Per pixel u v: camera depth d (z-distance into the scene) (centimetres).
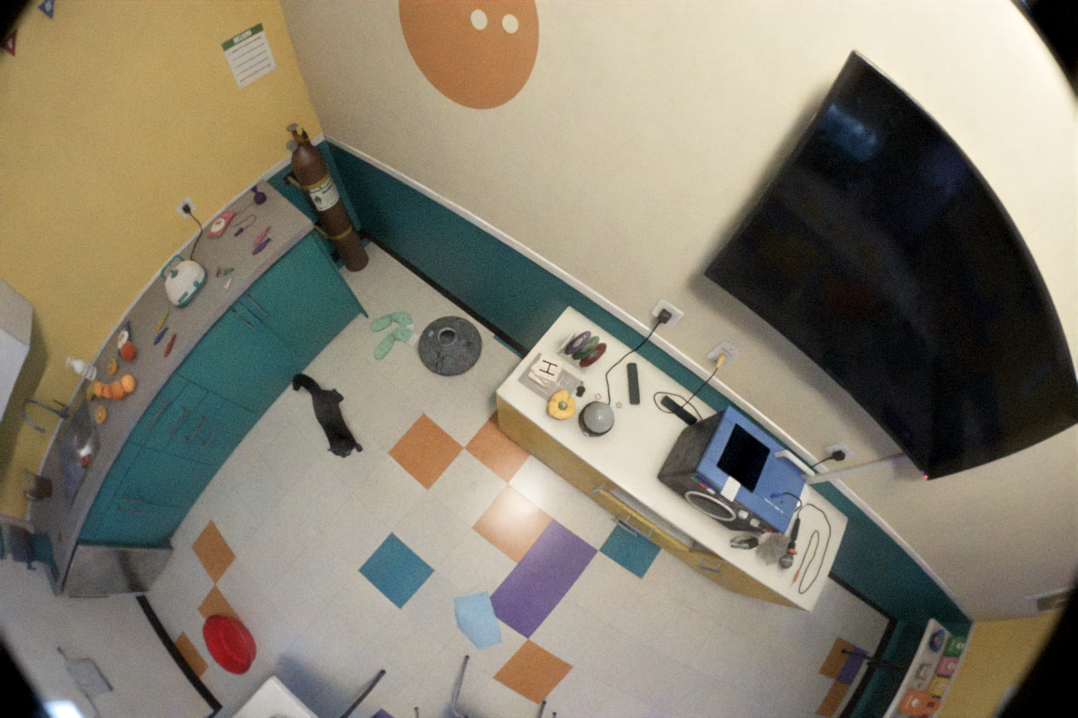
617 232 91.3
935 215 27.0
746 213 61.6
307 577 143.3
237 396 145.5
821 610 139.0
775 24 30.9
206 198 120.1
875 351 50.4
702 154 58.9
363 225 226.2
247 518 151.8
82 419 83.3
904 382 47.6
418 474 174.7
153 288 111.4
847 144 32.8
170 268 116.6
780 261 56.3
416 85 91.4
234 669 99.2
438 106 94.1
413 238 185.6
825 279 51.0
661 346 114.4
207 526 144.3
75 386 81.8
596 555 161.6
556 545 163.3
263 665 112.4
